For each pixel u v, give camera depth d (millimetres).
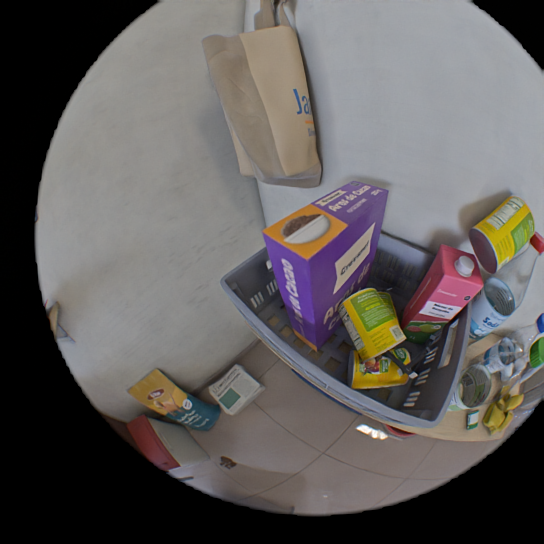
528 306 150
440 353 196
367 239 248
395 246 344
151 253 354
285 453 363
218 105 360
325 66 240
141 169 263
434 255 295
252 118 236
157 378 347
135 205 279
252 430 472
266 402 644
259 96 224
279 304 403
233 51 166
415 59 143
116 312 245
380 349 186
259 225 688
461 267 174
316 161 354
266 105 232
